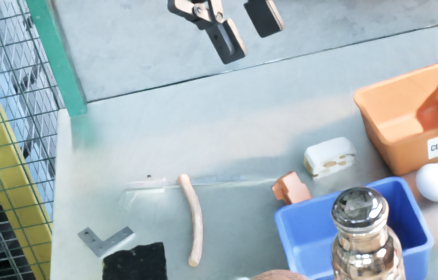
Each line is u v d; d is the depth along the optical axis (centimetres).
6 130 186.4
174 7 94.1
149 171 148.0
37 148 254.7
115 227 140.8
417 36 154.6
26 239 191.0
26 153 245.8
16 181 192.1
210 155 146.9
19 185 192.7
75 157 155.4
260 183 139.4
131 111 160.4
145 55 159.9
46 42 155.1
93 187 148.7
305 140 143.6
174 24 156.4
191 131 152.4
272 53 159.2
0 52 261.4
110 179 149.0
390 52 153.5
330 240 126.9
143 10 155.0
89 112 163.3
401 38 155.4
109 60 160.6
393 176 133.0
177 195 142.3
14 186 192.9
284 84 154.8
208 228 135.5
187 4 94.8
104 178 149.6
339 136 142.2
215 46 97.3
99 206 145.1
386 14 154.5
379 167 135.1
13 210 186.5
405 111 140.2
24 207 186.5
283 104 151.2
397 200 124.4
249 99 154.4
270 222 133.1
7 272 223.4
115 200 145.2
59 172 153.6
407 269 115.8
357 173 135.4
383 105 139.2
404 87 138.3
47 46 155.5
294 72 156.4
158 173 147.1
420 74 137.6
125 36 157.8
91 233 140.6
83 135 159.1
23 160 193.6
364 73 151.4
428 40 153.1
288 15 155.0
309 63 157.1
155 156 150.2
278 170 140.4
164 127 155.0
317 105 148.8
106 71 161.9
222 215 136.7
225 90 157.8
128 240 138.0
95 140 157.2
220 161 145.3
